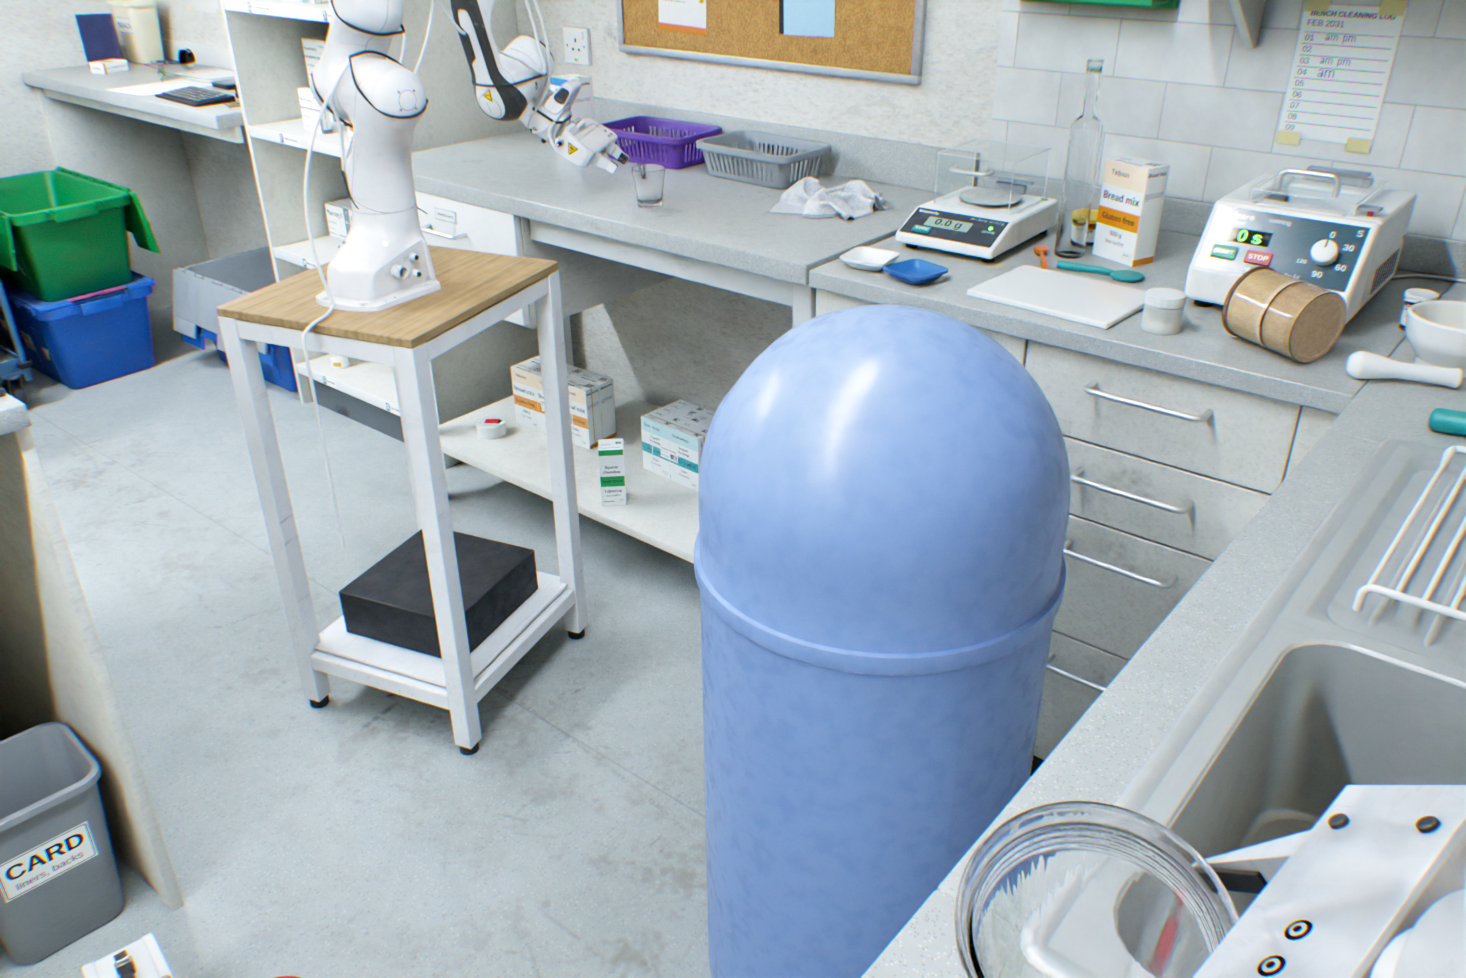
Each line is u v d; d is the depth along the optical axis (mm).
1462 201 1835
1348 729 1015
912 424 1213
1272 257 1684
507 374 3398
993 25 2226
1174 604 1761
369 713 2351
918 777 1356
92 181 3914
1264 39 1930
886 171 2475
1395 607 1052
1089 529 1808
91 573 2835
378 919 1886
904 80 2372
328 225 3613
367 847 2026
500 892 1934
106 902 1866
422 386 1873
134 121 4307
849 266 1967
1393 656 976
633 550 2911
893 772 1349
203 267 3973
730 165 2504
